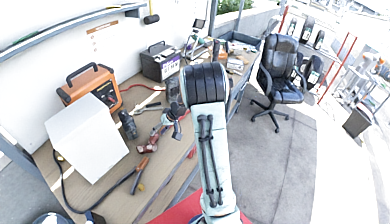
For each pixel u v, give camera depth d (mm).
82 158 434
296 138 1975
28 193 535
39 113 513
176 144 684
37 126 518
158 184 552
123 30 772
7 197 418
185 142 697
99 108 444
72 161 402
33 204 569
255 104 2365
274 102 1691
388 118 2812
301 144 1910
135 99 854
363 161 1772
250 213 1290
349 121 2106
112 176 542
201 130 206
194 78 199
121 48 824
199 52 1360
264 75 1935
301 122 2209
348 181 1538
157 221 516
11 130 399
